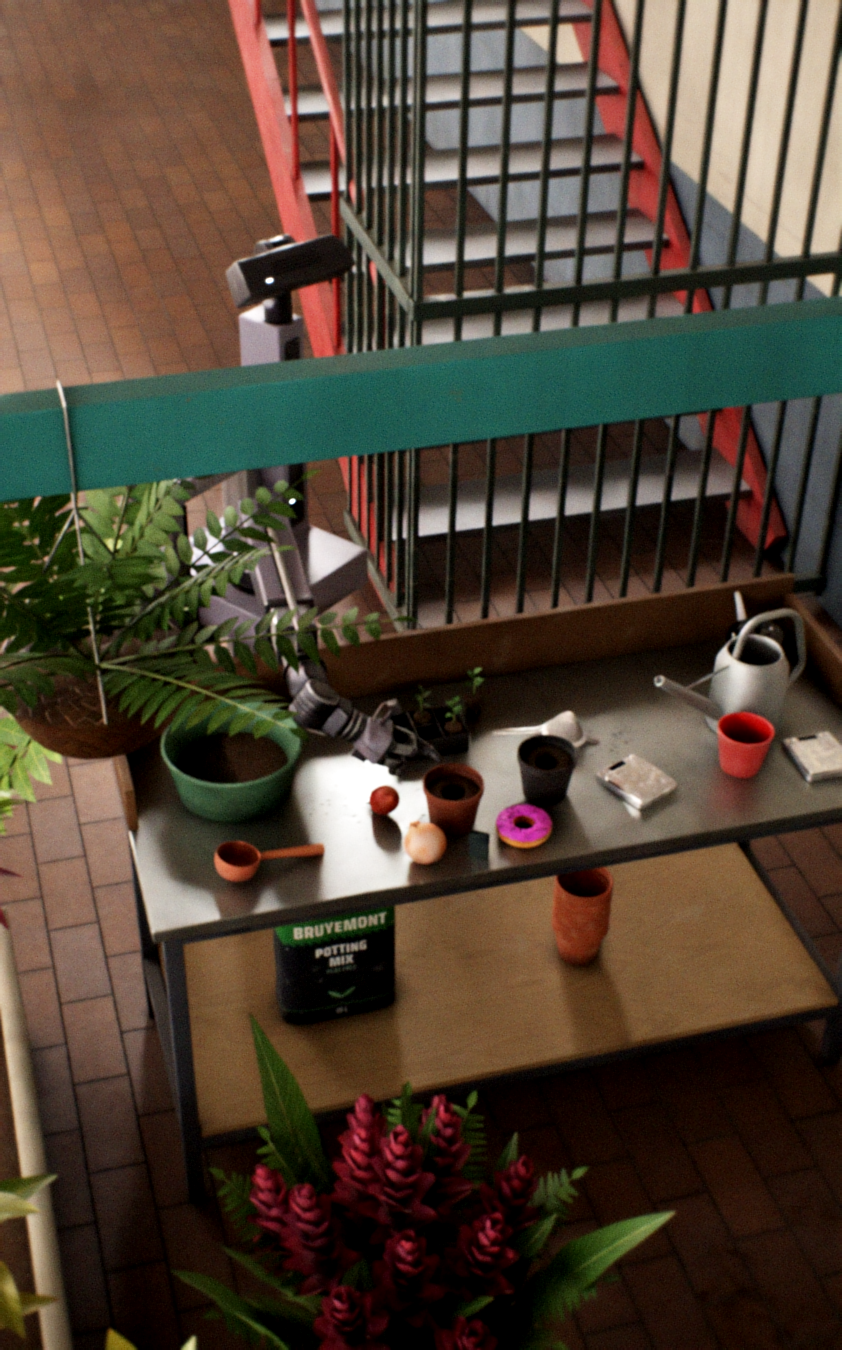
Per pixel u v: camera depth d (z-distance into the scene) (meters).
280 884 3.221
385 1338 1.920
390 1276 1.842
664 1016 3.743
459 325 4.520
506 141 4.264
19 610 1.792
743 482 5.654
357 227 4.884
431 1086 3.599
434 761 3.269
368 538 5.428
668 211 5.921
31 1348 2.931
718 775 3.474
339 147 5.034
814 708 3.651
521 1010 3.757
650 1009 3.759
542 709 3.649
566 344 1.696
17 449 1.602
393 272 4.599
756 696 3.490
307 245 3.504
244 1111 3.537
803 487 5.118
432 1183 1.867
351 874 3.243
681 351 1.726
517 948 3.907
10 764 2.756
